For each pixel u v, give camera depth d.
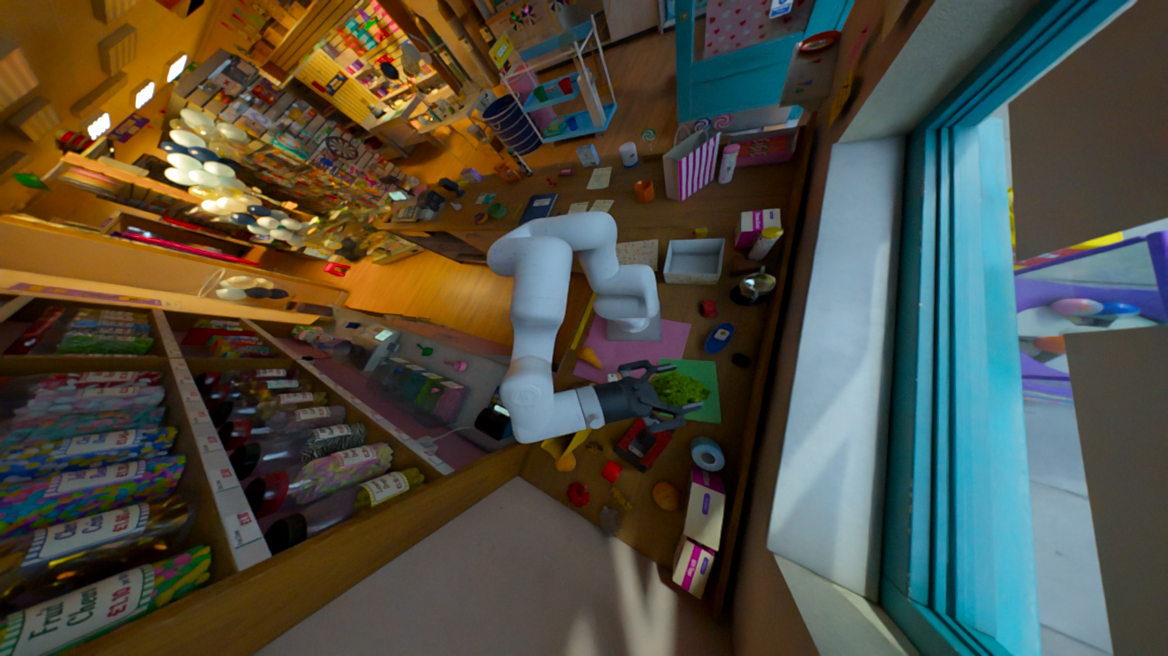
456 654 0.373
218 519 0.367
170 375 0.738
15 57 2.254
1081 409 0.256
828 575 0.395
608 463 0.712
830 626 0.317
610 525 0.664
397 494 0.524
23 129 3.134
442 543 0.541
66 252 2.068
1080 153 0.311
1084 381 0.259
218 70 2.599
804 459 0.457
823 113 0.888
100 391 0.607
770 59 1.615
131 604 0.276
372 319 1.635
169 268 2.478
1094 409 0.248
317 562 0.365
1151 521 0.205
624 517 0.681
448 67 4.923
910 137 0.597
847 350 0.493
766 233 0.677
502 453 0.726
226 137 2.812
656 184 1.114
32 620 0.246
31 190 5.104
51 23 2.422
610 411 0.345
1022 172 0.369
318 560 0.366
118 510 0.362
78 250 2.105
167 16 3.915
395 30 4.353
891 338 0.475
